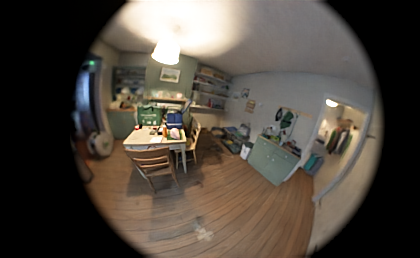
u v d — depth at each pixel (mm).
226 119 3049
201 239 247
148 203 380
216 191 933
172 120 1026
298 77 1037
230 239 288
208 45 1030
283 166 1027
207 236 295
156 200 476
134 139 538
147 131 780
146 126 876
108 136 493
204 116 2796
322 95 719
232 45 967
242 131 2111
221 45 1007
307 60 610
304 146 1013
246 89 2204
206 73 1978
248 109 2101
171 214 412
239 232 374
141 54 847
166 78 1376
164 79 1357
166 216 360
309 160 1398
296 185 1043
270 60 1099
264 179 1280
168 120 983
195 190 859
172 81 1496
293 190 935
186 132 1672
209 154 1781
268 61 1157
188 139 1407
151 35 471
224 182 1130
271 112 1620
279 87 1413
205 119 2866
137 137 590
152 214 291
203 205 672
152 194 516
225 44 965
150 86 1209
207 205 686
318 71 644
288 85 1242
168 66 1282
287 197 813
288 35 414
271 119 1623
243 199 852
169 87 1514
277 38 539
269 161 1259
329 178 558
